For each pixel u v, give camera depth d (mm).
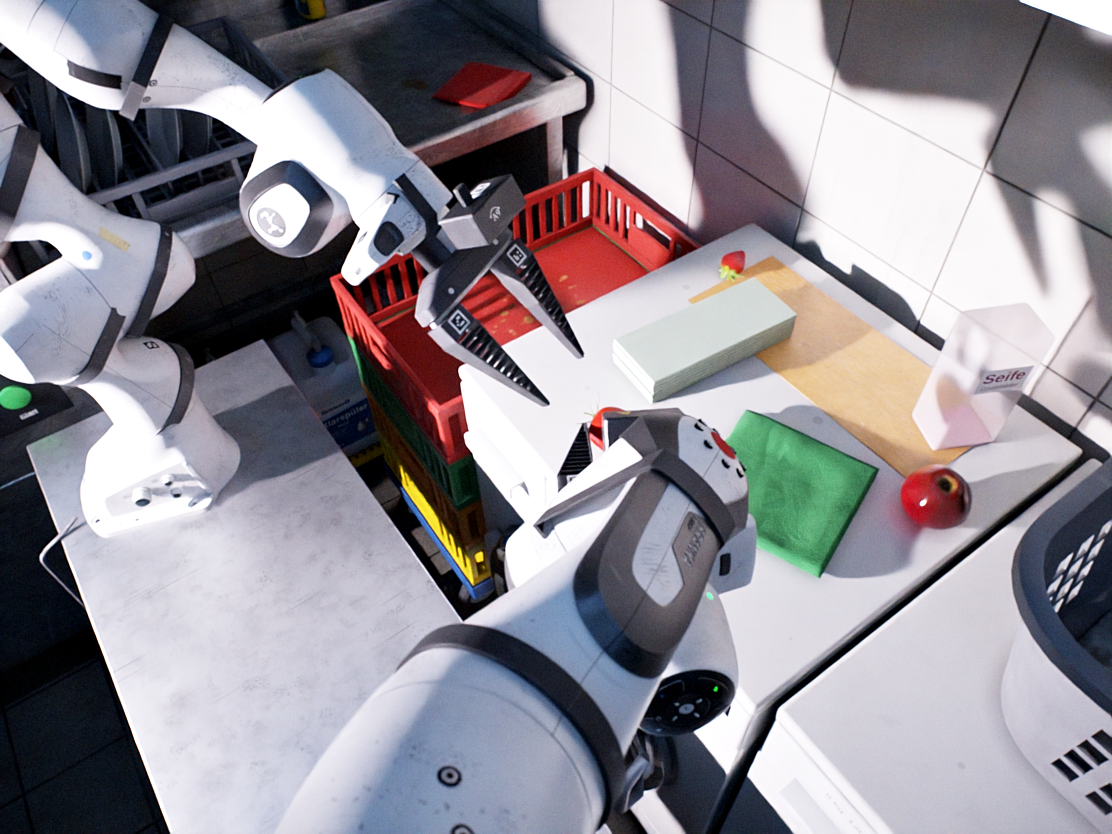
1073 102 888
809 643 876
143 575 1107
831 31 1104
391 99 1619
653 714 531
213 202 1366
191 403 1112
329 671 1011
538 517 559
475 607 1842
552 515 526
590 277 1676
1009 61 925
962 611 895
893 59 1045
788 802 849
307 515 1164
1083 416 1052
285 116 733
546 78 1659
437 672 324
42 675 1763
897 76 1052
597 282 1665
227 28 1650
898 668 855
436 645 345
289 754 947
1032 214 984
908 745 804
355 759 278
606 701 341
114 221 951
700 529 451
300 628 1050
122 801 1590
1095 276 954
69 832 1556
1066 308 1002
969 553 1005
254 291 2287
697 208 1523
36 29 725
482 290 1658
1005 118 961
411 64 1713
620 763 335
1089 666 607
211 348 2313
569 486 555
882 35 1043
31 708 1716
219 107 856
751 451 1031
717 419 1083
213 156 1319
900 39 1025
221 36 1755
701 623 550
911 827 756
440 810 256
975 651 865
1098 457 1058
